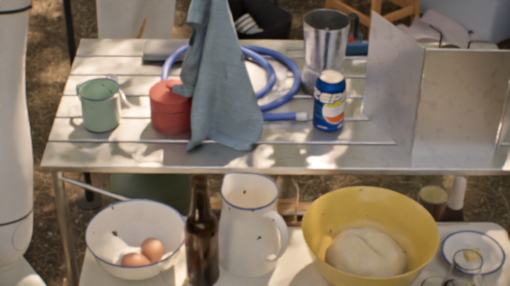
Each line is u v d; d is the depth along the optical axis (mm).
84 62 1930
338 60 1777
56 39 3617
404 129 1650
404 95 1618
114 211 1562
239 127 1671
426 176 2871
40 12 3813
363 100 1757
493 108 1594
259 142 1689
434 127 1620
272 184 1494
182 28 3710
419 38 3543
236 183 1516
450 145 1645
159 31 2801
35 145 2990
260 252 1485
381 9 3883
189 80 1642
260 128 1668
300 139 1696
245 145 1659
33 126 3085
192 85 1650
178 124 1691
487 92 1573
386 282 1387
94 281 1506
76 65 1919
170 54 1917
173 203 2006
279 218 1434
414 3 3674
